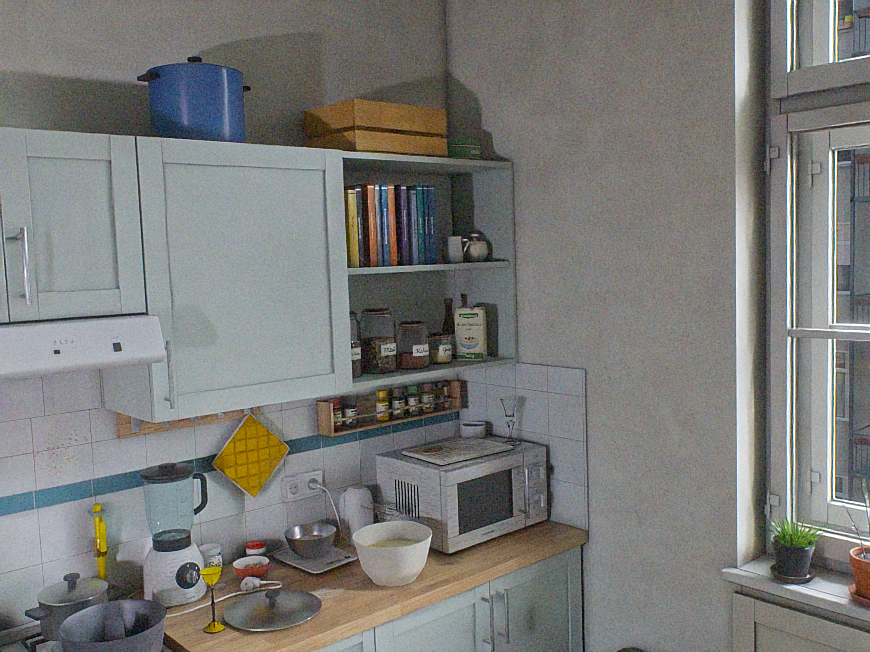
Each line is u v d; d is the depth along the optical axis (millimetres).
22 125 2160
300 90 2701
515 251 2934
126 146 1990
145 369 2080
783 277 2345
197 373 2141
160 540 2283
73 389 2263
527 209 2875
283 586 2400
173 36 2415
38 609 2057
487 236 3003
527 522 2806
